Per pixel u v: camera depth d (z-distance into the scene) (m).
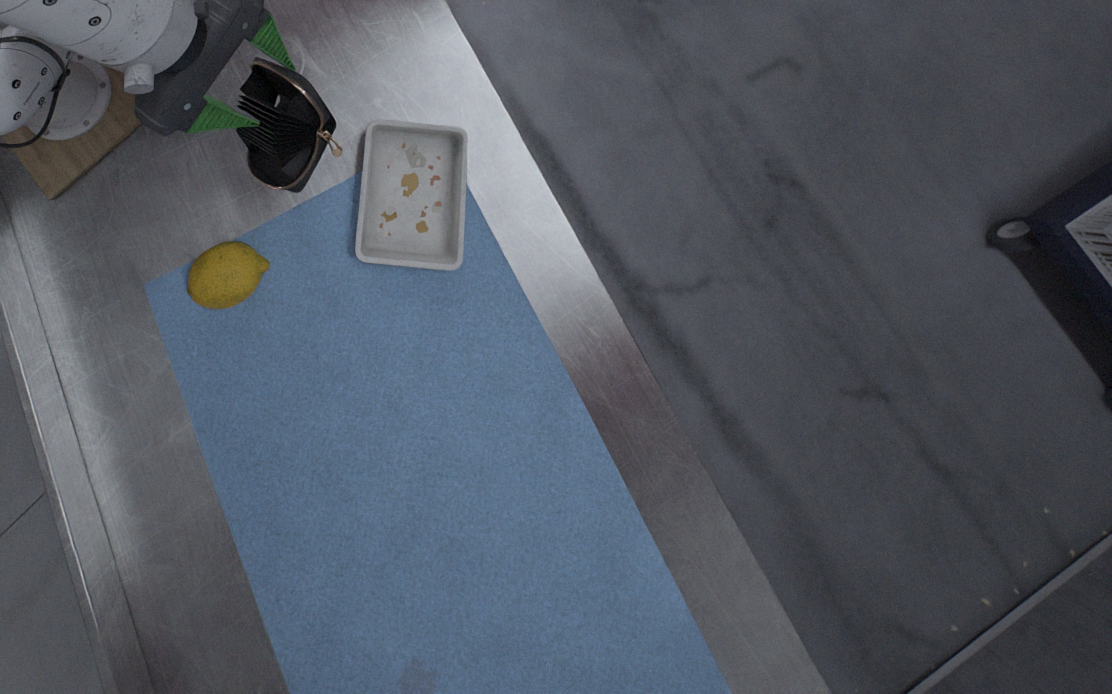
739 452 1.457
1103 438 1.469
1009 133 1.685
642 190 1.635
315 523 0.670
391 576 0.657
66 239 0.759
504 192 0.778
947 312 1.550
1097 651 1.223
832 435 1.468
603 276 1.571
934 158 1.664
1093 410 1.487
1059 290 1.567
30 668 0.597
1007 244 1.526
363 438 0.695
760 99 1.709
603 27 1.769
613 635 0.640
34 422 0.649
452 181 0.773
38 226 0.763
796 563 1.393
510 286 0.743
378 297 0.738
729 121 1.690
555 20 1.774
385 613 0.647
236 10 0.451
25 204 0.771
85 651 0.667
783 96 1.712
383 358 0.719
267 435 0.695
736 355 1.519
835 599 1.373
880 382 1.502
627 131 1.681
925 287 1.567
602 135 1.677
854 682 1.330
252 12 0.466
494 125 0.803
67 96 0.715
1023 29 1.774
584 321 0.735
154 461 0.690
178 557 0.663
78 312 0.734
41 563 0.666
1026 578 1.386
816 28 1.771
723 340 1.528
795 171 1.651
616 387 0.714
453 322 0.730
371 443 0.693
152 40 0.368
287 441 0.693
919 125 1.690
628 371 0.719
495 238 0.759
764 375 1.506
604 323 0.734
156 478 0.685
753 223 1.611
